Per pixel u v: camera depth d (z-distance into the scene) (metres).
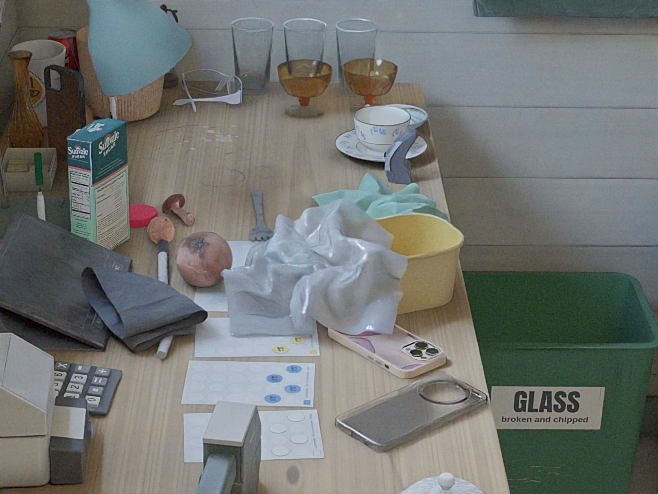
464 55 2.912
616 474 2.937
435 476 1.728
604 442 2.903
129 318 1.949
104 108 2.654
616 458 2.920
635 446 2.922
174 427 1.808
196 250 2.087
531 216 3.051
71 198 2.162
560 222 3.058
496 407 2.862
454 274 2.088
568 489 2.950
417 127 2.677
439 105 2.954
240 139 2.613
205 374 1.916
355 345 1.969
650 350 2.819
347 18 2.878
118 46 2.160
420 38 2.897
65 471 1.686
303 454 1.761
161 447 1.770
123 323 1.942
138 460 1.745
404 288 2.050
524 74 2.930
